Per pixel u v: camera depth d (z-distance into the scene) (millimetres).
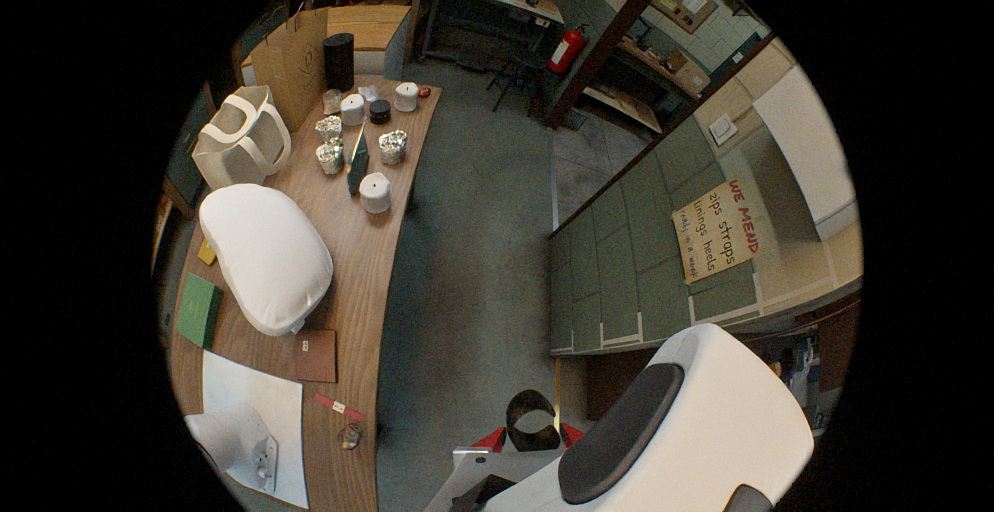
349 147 635
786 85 257
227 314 396
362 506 379
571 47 1478
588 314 1195
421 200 1493
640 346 976
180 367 275
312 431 405
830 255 284
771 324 633
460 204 1570
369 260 569
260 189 384
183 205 749
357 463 417
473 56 1947
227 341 379
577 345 1231
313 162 584
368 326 525
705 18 1327
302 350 441
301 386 422
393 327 1230
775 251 444
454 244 1477
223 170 334
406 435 1079
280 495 299
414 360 1215
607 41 1293
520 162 1843
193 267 370
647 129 2810
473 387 1266
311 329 463
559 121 2026
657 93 2443
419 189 1510
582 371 1491
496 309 1440
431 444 1102
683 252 736
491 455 144
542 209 1766
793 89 241
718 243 617
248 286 305
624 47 1567
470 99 1913
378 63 851
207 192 968
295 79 459
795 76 218
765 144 453
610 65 2235
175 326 298
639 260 939
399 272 1325
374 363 506
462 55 1914
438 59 1990
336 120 591
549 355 1456
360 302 535
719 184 622
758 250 493
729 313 560
